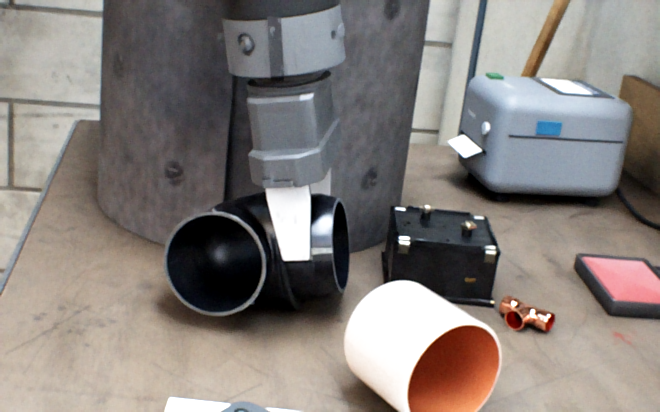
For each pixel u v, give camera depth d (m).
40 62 2.205
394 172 0.935
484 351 0.653
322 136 0.718
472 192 1.142
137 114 0.864
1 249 2.355
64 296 0.765
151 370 0.672
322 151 0.703
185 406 0.629
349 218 0.899
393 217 0.872
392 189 0.942
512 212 1.088
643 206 1.165
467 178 1.194
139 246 0.878
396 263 0.826
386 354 0.619
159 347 0.704
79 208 0.951
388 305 0.641
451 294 0.835
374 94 0.865
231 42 0.694
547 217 1.085
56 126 2.263
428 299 0.640
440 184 1.158
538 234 1.028
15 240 2.351
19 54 2.193
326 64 0.692
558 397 0.700
